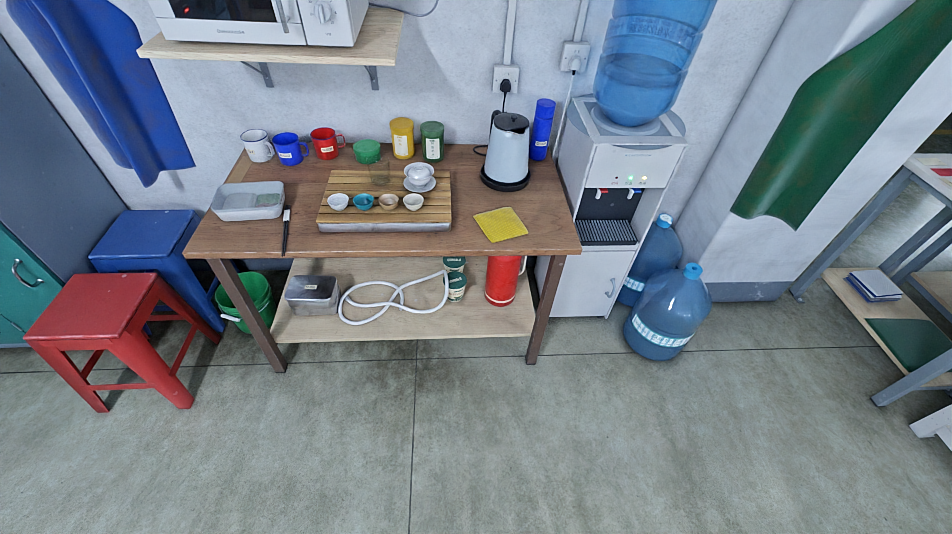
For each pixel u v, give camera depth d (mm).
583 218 1682
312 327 1692
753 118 1552
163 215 1690
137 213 1691
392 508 1425
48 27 1266
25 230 1356
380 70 1443
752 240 1805
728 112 1646
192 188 1742
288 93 1481
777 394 1794
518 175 1426
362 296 1813
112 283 1444
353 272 1905
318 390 1699
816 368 1893
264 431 1579
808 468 1590
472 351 1860
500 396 1721
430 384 1742
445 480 1493
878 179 1602
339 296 1774
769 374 1859
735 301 2131
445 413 1660
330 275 1886
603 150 1317
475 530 1393
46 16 1158
